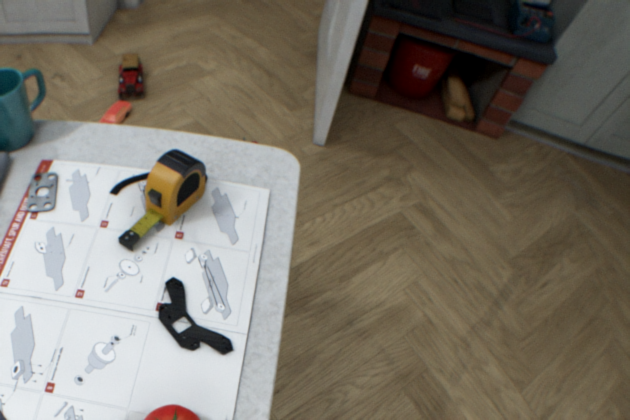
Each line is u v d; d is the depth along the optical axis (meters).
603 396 1.303
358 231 1.468
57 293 0.529
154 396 0.493
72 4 1.603
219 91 1.685
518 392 1.301
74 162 0.594
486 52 1.342
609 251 1.503
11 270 0.540
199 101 1.662
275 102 1.670
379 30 1.397
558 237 1.508
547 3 1.325
